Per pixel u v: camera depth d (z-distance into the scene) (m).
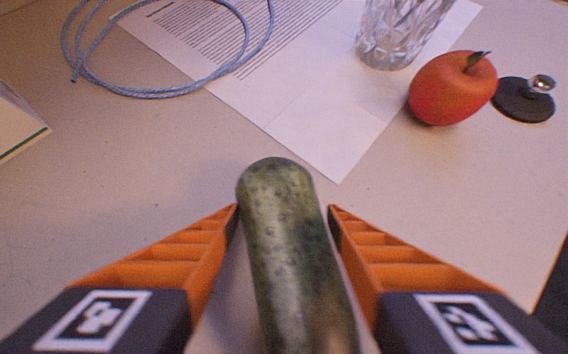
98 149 0.206
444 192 0.190
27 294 0.158
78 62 0.240
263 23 0.280
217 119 0.221
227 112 0.224
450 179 0.195
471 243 0.173
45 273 0.163
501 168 0.200
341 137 0.211
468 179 0.195
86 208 0.183
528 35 0.275
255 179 0.137
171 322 0.062
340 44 0.264
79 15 0.287
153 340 0.056
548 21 0.286
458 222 0.180
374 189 0.191
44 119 0.220
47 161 0.201
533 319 0.061
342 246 0.112
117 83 0.240
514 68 0.251
